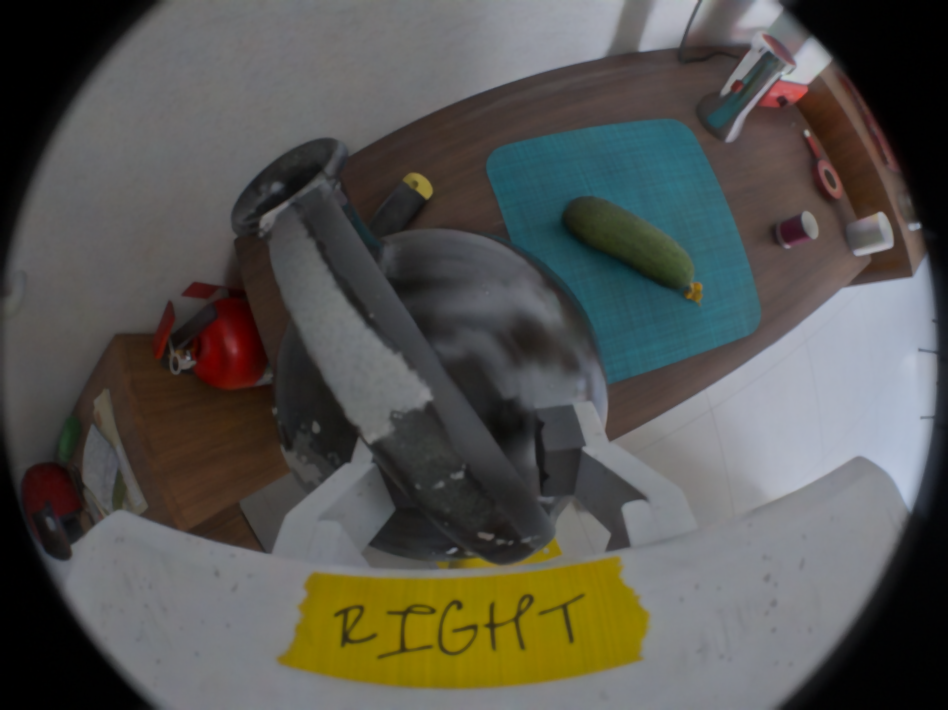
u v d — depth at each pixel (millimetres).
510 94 342
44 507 284
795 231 262
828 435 981
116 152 147
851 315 936
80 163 118
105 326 336
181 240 324
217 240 376
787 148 288
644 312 333
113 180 169
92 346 342
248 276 394
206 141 221
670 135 316
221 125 216
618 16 240
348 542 62
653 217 327
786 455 1027
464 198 355
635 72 317
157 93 132
